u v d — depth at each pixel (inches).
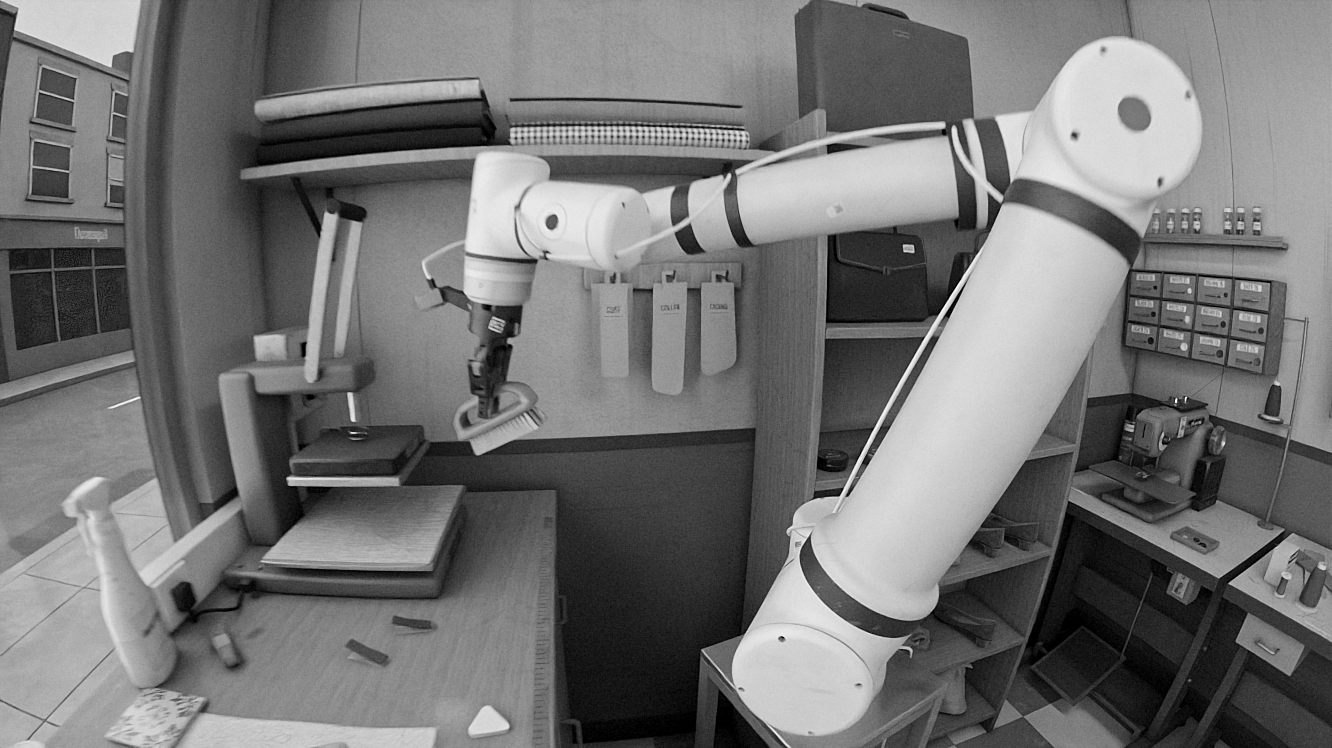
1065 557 57.76
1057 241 13.37
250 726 18.06
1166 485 42.20
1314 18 20.73
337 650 24.58
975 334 15.63
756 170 24.78
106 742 14.07
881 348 50.31
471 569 34.09
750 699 20.43
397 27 39.46
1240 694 28.94
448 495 39.20
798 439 40.13
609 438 48.69
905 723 25.34
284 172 33.58
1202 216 44.41
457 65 40.94
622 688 54.47
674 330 46.30
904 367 51.07
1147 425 42.93
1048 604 63.01
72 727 13.87
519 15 40.77
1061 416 44.61
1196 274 43.00
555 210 23.18
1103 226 12.43
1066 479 43.65
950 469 16.11
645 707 55.46
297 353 35.58
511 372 46.52
